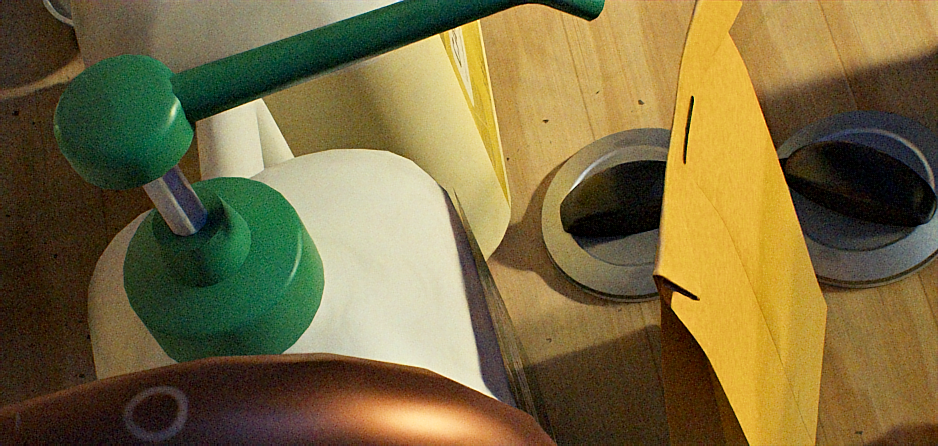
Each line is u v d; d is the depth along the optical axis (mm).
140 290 546
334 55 488
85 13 677
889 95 809
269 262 541
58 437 193
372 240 579
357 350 557
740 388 633
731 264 625
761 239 663
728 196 623
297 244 544
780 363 688
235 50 671
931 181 777
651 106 831
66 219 867
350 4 667
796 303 715
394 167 614
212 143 621
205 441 192
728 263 622
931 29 820
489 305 634
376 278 571
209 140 623
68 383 826
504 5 488
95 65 498
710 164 612
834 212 780
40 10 930
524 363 710
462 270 610
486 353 594
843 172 768
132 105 488
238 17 666
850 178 766
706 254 603
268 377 197
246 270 539
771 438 673
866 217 773
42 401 199
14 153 891
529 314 795
